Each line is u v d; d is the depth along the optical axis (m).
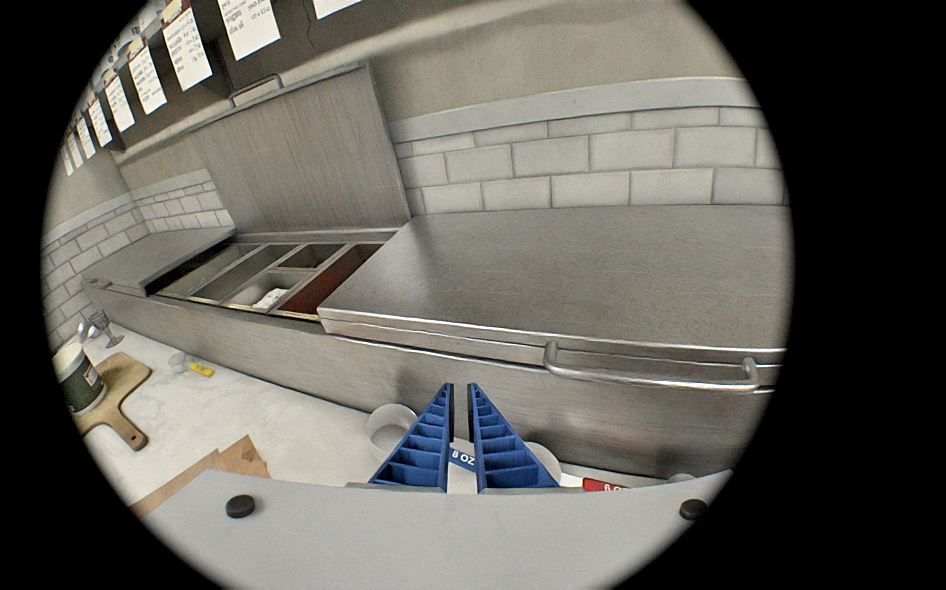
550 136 0.630
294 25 0.719
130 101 1.102
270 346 0.656
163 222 1.464
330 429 0.604
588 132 0.597
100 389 0.793
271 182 0.939
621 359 0.338
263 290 0.833
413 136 0.741
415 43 0.640
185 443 0.629
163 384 0.823
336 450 0.561
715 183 0.540
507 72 0.602
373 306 0.491
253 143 0.885
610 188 0.631
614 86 0.534
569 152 0.630
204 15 0.624
